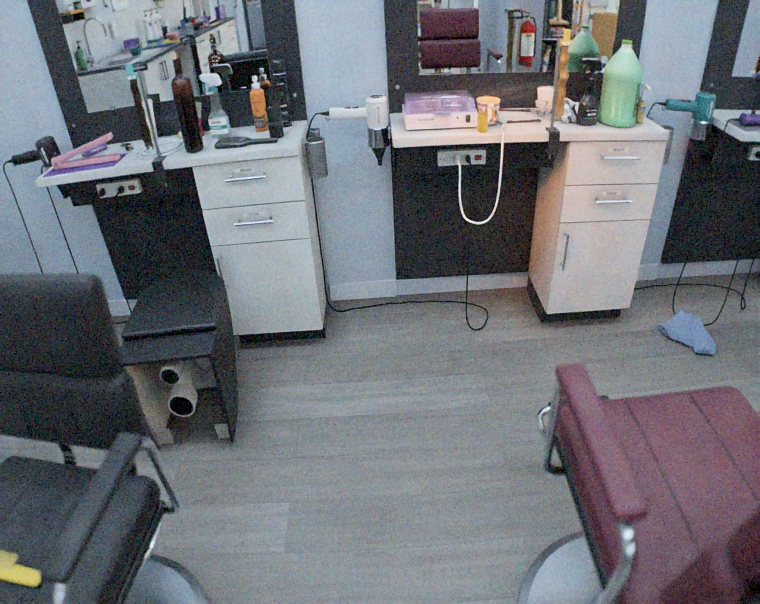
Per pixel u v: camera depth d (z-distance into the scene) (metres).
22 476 1.087
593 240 1.992
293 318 2.170
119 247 2.315
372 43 1.889
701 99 1.855
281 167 1.801
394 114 2.002
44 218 2.241
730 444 0.905
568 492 1.586
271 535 1.541
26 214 2.225
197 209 2.225
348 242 2.373
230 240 1.957
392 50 1.880
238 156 1.765
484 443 1.779
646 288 2.454
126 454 0.885
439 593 1.362
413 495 1.631
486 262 2.417
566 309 2.180
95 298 0.912
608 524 0.822
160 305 1.800
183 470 1.756
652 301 2.365
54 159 1.801
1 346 0.973
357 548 1.493
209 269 2.399
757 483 0.829
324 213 2.288
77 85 1.891
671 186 2.232
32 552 0.926
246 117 2.008
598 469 0.681
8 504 1.020
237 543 1.521
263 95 1.876
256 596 1.382
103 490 0.820
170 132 2.026
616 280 2.101
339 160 2.153
